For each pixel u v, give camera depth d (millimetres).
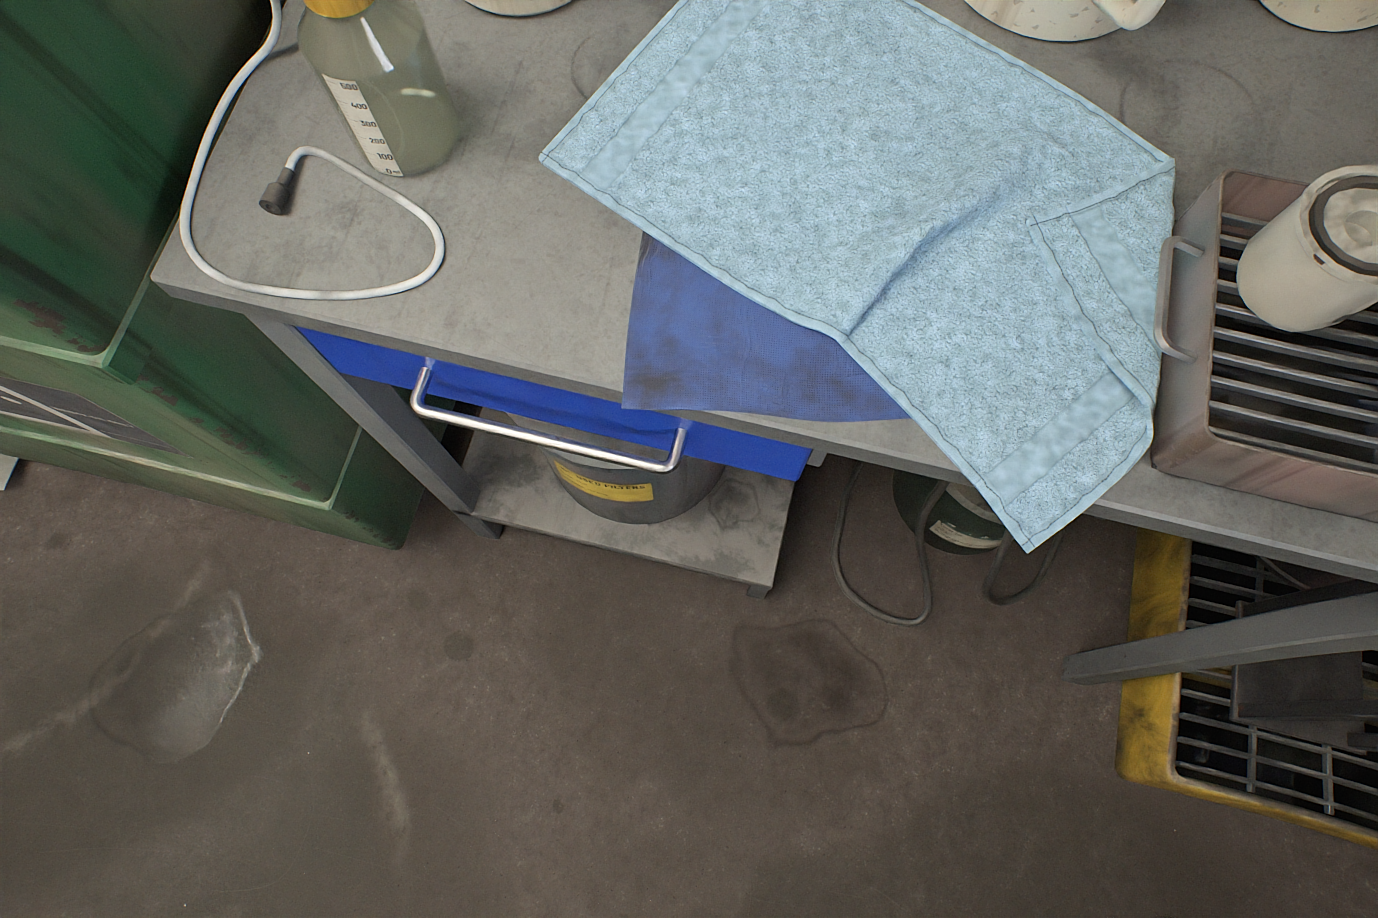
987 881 1338
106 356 660
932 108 671
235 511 1477
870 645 1440
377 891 1309
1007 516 583
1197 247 576
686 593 1457
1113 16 623
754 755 1383
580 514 1303
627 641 1431
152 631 1414
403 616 1433
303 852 1322
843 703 1411
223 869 1312
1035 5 667
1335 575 1237
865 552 1487
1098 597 1475
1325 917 1341
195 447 922
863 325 613
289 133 653
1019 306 621
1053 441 591
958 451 588
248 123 655
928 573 1391
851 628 1447
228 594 1435
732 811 1358
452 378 700
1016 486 582
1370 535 582
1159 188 641
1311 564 596
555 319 613
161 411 789
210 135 646
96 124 610
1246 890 1346
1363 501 554
